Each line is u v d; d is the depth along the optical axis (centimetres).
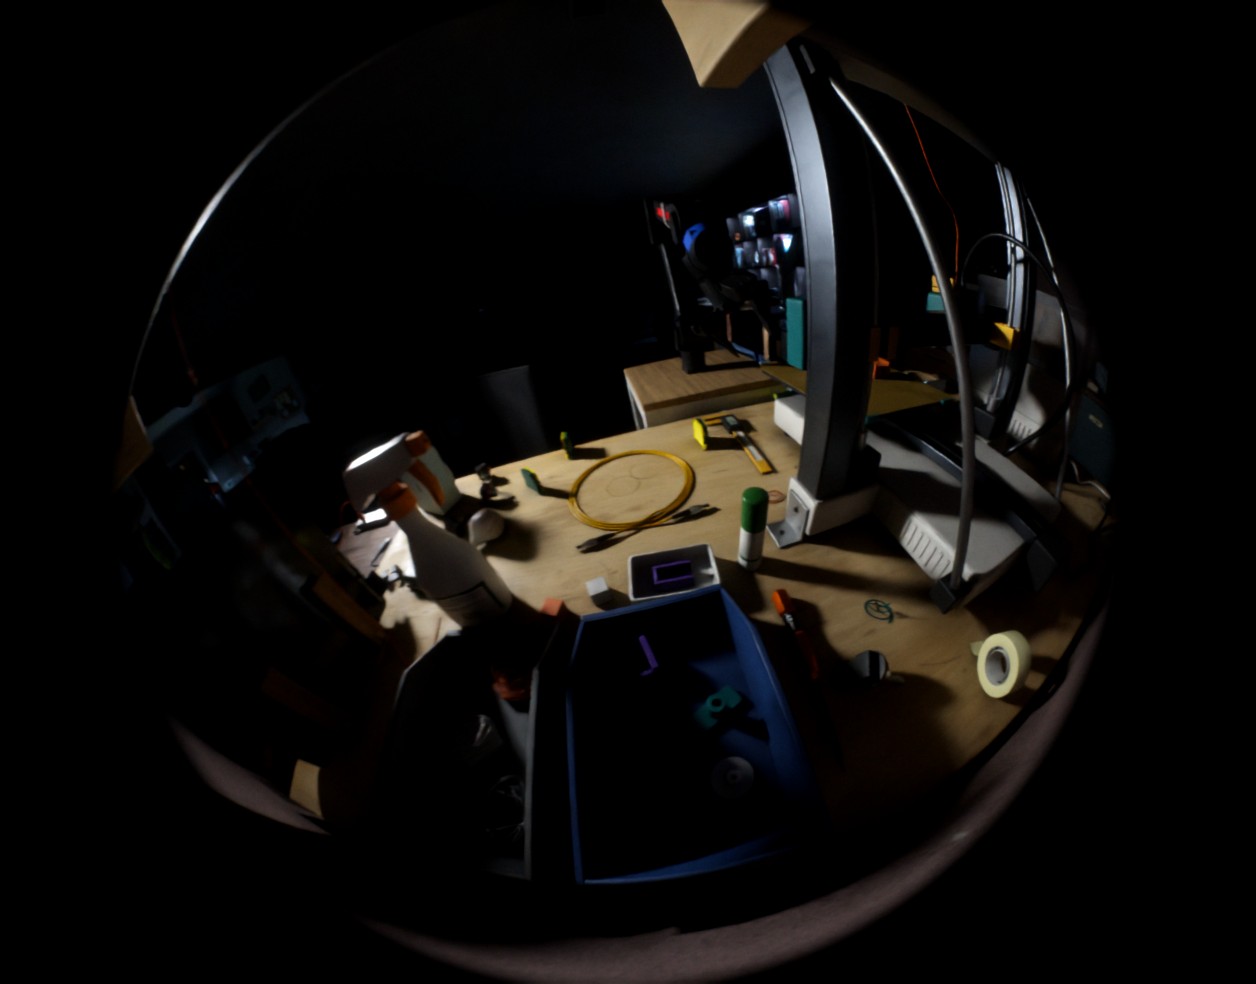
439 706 22.1
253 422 303.6
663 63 69.5
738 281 37.3
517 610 32.9
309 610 22.9
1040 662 8.9
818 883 6.5
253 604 16.4
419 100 58.6
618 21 35.8
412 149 96.8
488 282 546.6
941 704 13.1
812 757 14.9
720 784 15.0
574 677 18.8
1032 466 24.2
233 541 15.8
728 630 25.1
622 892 10.0
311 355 319.0
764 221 228.6
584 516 43.6
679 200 44.0
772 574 29.1
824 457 24.5
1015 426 27.8
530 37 39.8
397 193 138.5
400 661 28.9
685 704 21.0
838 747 14.2
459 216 237.0
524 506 49.5
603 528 40.7
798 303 20.9
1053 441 19.6
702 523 37.5
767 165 214.7
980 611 16.5
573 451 61.0
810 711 17.7
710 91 96.2
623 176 249.8
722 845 11.2
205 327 102.2
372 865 8.7
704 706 20.1
